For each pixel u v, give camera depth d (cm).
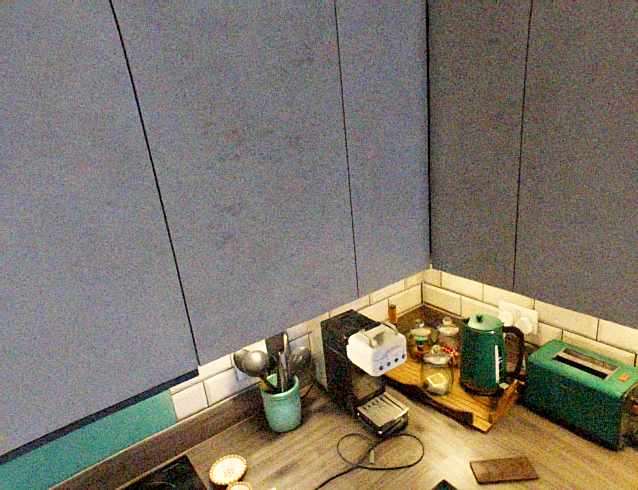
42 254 73.5
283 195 98.2
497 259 115.0
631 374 126.8
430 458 128.1
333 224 108.5
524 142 100.5
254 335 101.8
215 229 90.3
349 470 126.8
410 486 119.8
